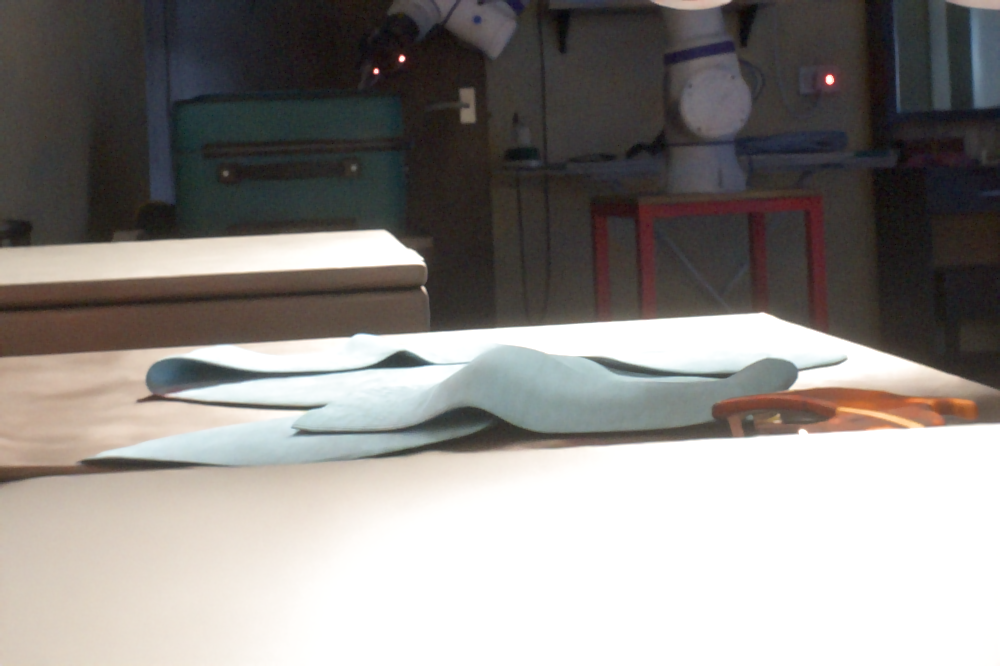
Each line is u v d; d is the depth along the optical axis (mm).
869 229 4888
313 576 223
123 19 3190
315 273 790
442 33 4475
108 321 775
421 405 463
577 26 4775
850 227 4879
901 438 309
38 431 491
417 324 796
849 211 4880
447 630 194
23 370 652
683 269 4545
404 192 2451
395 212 2431
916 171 4512
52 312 772
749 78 4847
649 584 211
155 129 4471
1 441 475
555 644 187
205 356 578
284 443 435
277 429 459
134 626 202
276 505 272
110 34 2973
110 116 2925
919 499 255
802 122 4867
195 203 2385
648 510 256
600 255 3619
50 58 2277
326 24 4470
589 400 472
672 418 443
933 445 301
